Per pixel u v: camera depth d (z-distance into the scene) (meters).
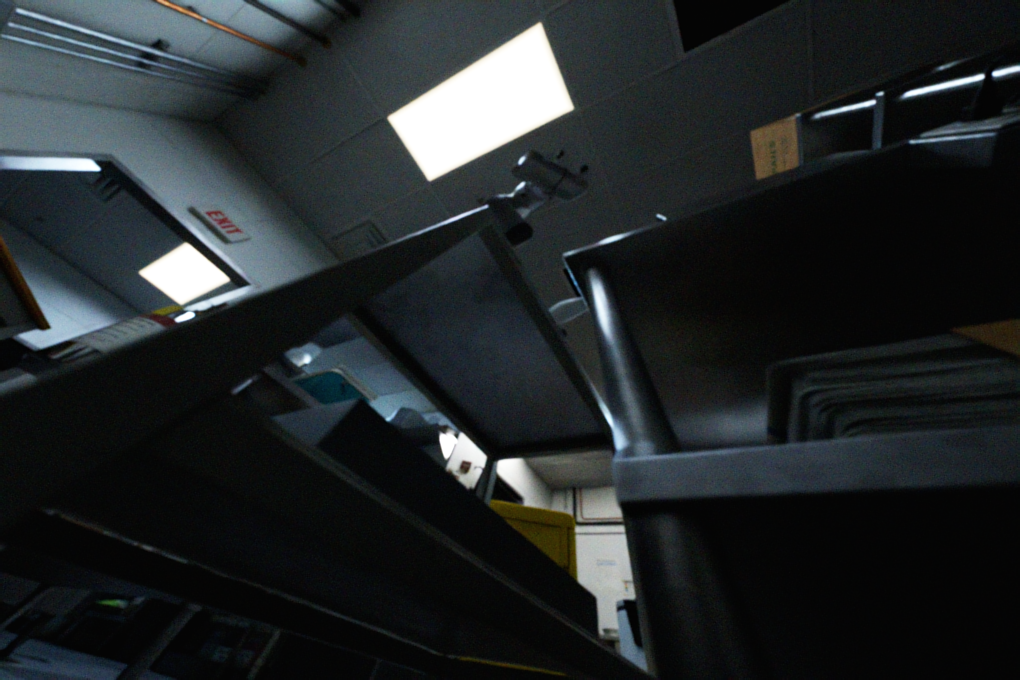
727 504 0.162
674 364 0.842
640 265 0.685
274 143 2.637
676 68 2.006
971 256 0.585
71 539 0.340
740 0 1.789
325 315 0.193
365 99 2.350
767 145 1.285
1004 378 0.176
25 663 1.238
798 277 0.653
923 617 0.217
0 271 1.002
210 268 3.575
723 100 2.070
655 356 0.834
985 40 1.758
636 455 0.208
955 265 0.598
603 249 0.674
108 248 3.612
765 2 1.781
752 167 2.273
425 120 2.374
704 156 2.273
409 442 0.329
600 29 1.945
